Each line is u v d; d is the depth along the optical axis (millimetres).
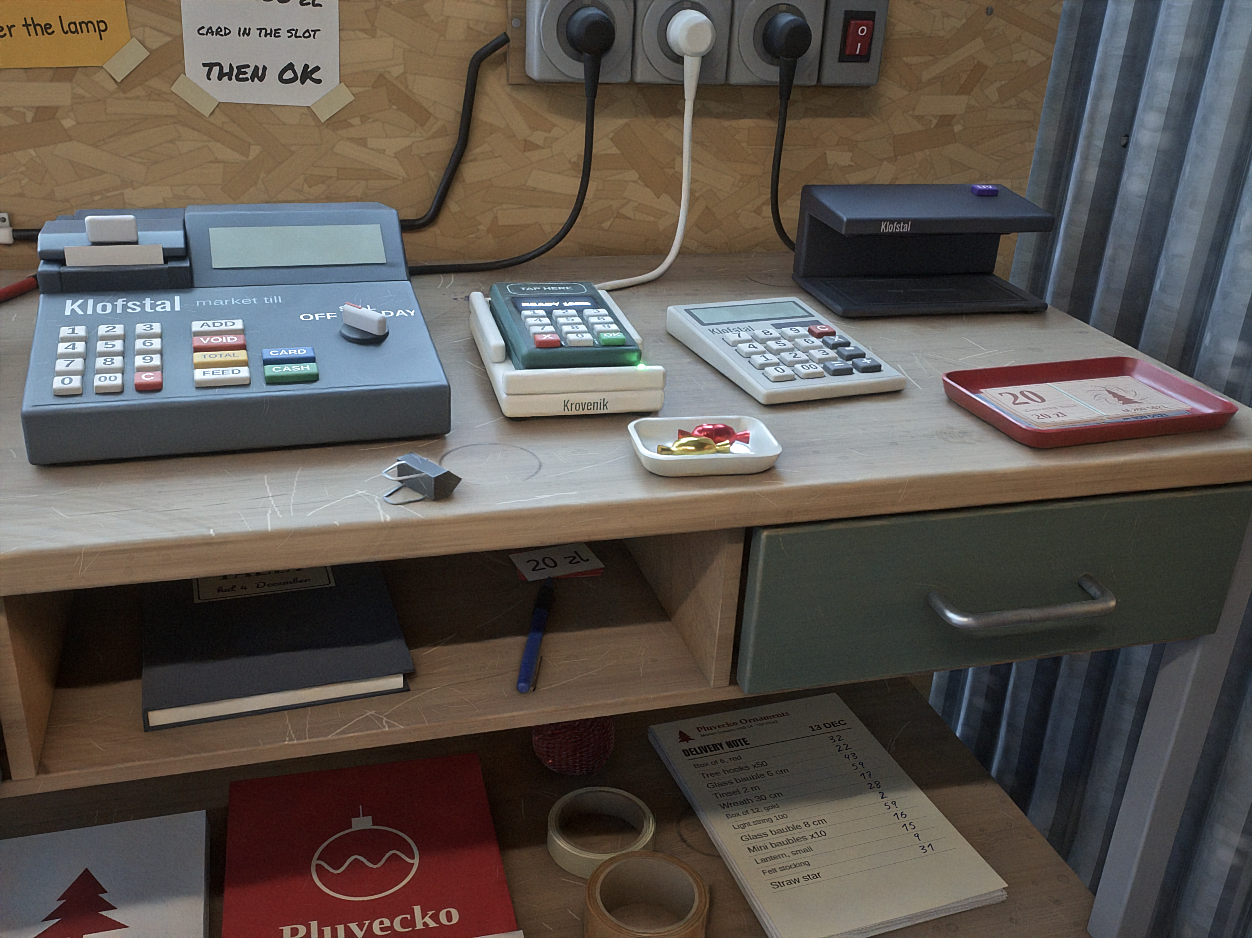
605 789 1123
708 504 694
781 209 1188
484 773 1173
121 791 1125
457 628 821
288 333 755
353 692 744
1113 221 1181
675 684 776
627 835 1106
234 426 693
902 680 1353
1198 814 1152
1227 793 1092
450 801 1090
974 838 1128
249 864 1009
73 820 1088
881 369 855
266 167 1038
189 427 685
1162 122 1116
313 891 986
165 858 1011
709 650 774
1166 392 867
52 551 599
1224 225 1067
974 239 1096
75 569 605
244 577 835
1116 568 805
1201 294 1097
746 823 1110
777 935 993
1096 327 1211
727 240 1186
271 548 630
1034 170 1289
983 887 1051
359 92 1034
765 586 730
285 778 1107
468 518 655
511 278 1057
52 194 1001
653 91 1104
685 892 1003
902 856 1083
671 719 1266
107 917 952
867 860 1075
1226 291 1047
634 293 1035
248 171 1036
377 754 1191
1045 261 1307
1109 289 1191
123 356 712
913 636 780
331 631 781
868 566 746
